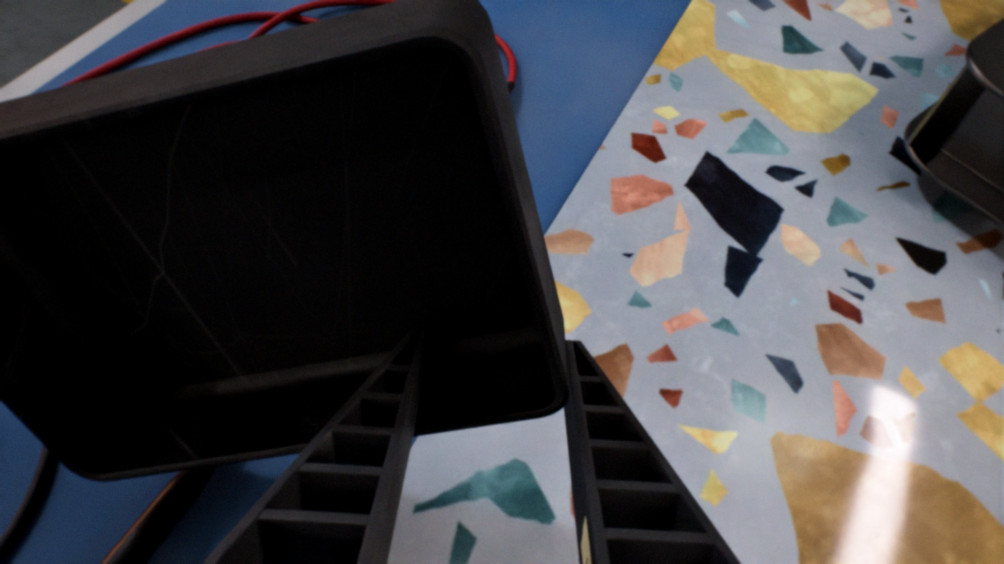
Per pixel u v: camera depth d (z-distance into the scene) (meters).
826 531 0.207
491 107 0.111
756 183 0.287
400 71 0.133
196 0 0.325
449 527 0.198
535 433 0.216
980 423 0.232
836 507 0.211
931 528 0.210
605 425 0.147
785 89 0.323
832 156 0.300
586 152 0.291
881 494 0.215
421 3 0.119
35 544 0.188
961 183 0.275
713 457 0.217
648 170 0.286
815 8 0.363
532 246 0.128
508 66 0.318
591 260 0.257
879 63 0.341
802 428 0.225
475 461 0.210
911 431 0.228
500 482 0.207
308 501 0.125
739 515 0.207
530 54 0.324
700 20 0.348
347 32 0.114
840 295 0.258
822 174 0.293
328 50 0.107
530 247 0.127
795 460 0.219
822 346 0.244
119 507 0.195
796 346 0.243
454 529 0.198
